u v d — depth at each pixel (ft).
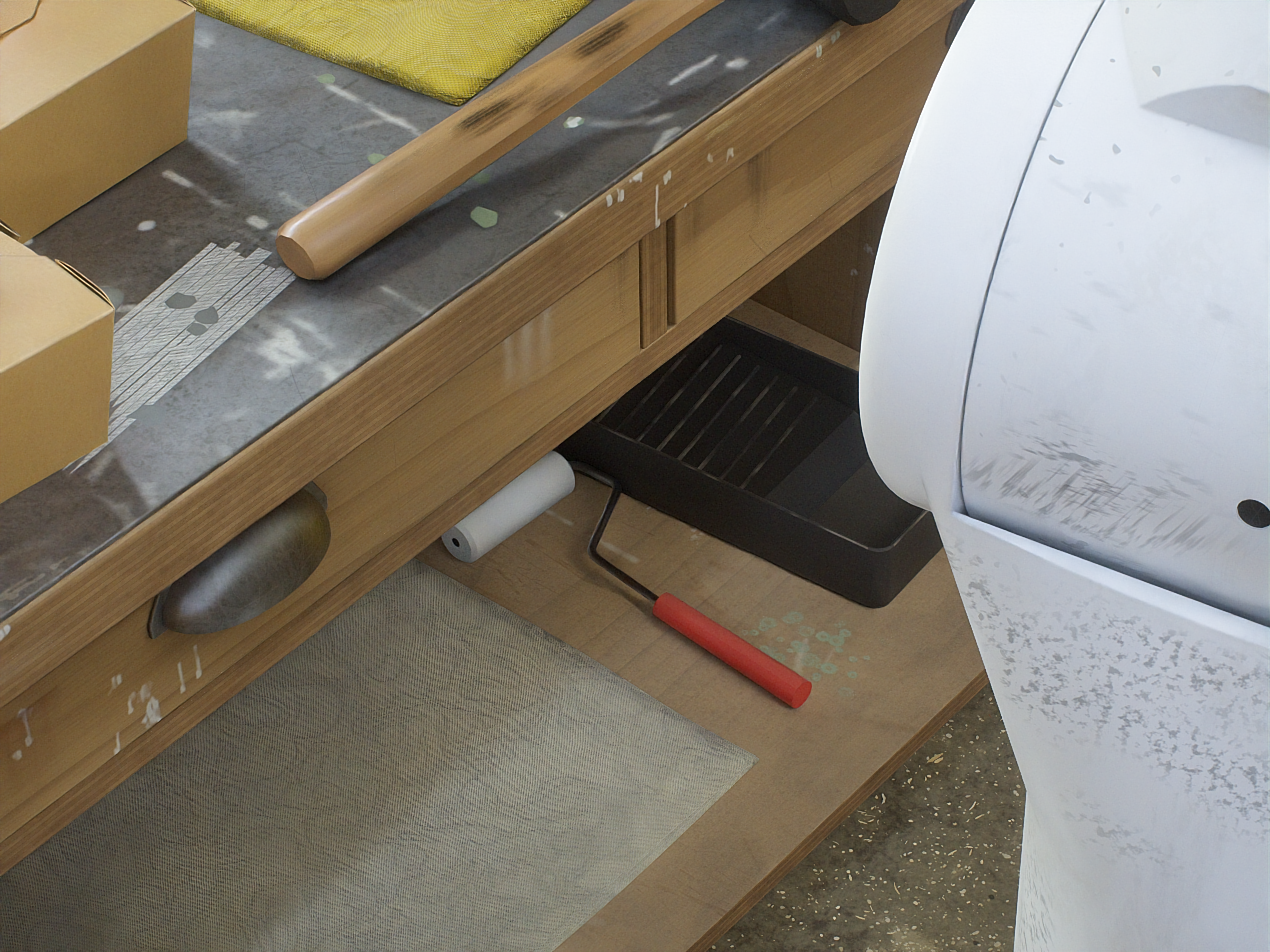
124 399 4.013
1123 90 1.367
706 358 7.312
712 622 6.723
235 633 4.420
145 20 4.288
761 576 6.933
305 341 4.101
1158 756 1.457
